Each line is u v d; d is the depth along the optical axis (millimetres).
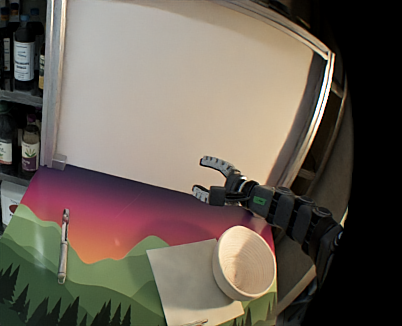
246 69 627
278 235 964
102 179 966
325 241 159
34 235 795
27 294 658
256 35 566
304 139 595
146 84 771
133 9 673
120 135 889
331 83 553
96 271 705
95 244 771
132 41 721
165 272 686
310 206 245
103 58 777
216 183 846
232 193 368
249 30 569
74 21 747
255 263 638
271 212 325
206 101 726
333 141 638
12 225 821
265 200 339
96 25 732
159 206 870
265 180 762
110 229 809
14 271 707
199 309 586
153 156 885
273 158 713
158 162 890
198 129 779
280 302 806
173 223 816
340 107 558
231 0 529
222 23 596
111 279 685
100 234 796
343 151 581
